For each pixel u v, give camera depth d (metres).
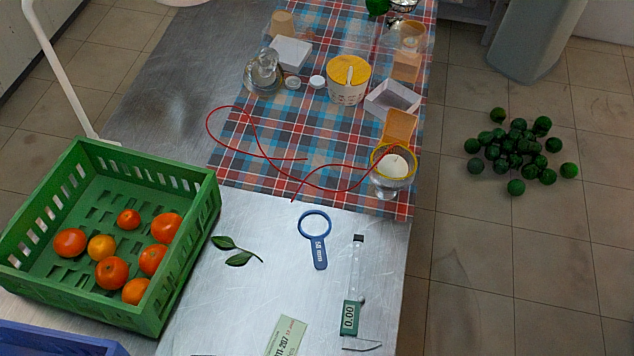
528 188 2.232
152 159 0.955
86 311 0.870
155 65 1.300
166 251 0.841
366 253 0.999
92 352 0.787
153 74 1.280
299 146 1.155
